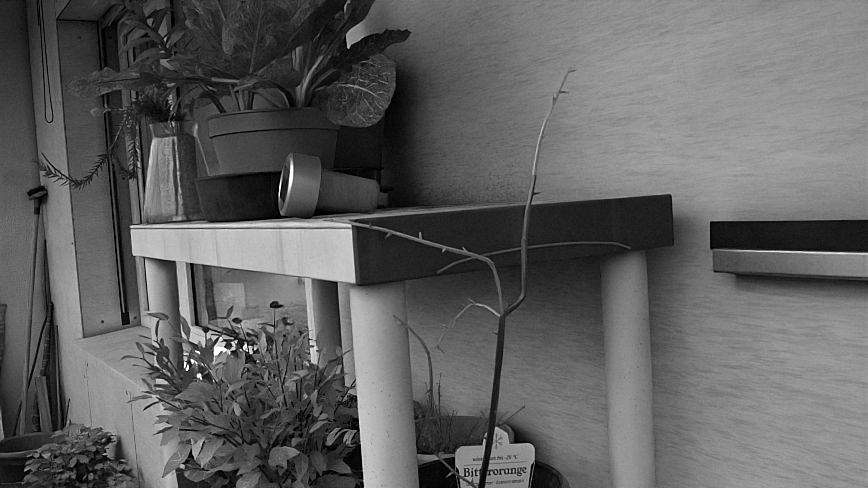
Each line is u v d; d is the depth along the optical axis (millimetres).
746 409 731
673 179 778
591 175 869
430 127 1116
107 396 3149
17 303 4079
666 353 804
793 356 687
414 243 591
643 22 791
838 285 648
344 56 926
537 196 945
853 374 643
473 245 618
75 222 3456
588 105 863
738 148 715
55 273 3960
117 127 3546
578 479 928
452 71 1062
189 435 779
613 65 829
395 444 601
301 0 975
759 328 713
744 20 698
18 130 4069
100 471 2826
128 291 3582
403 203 1192
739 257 687
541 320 958
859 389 640
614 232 696
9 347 4061
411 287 1194
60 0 3274
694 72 747
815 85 649
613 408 746
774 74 679
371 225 559
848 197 635
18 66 4063
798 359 683
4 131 4034
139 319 3610
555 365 944
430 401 605
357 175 906
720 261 703
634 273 729
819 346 666
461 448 760
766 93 687
